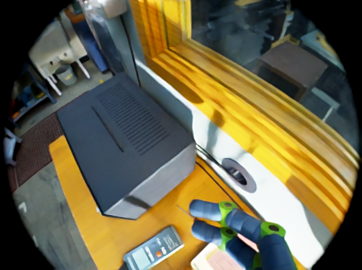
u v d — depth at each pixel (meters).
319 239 0.260
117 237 0.454
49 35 1.515
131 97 0.435
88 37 1.778
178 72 0.334
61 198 1.415
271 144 0.237
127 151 0.352
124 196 0.304
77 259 1.148
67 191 0.533
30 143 1.770
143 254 0.403
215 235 0.113
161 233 0.428
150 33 0.320
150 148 0.352
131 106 0.418
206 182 0.520
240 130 0.262
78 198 0.519
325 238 0.241
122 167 0.334
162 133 0.369
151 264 0.390
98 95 0.450
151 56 0.364
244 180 0.419
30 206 1.380
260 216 0.445
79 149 0.364
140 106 0.415
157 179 0.354
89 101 0.441
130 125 0.387
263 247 0.080
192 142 0.353
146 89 0.608
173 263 0.413
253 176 0.345
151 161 0.336
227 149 0.369
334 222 0.188
